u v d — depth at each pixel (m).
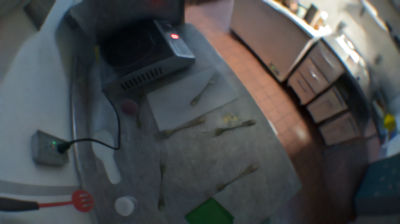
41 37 0.278
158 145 0.468
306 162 1.211
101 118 0.512
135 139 0.469
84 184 0.321
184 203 0.391
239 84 0.556
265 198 0.383
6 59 0.116
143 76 0.510
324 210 0.931
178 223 0.363
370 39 0.475
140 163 0.444
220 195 0.398
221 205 0.377
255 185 0.404
